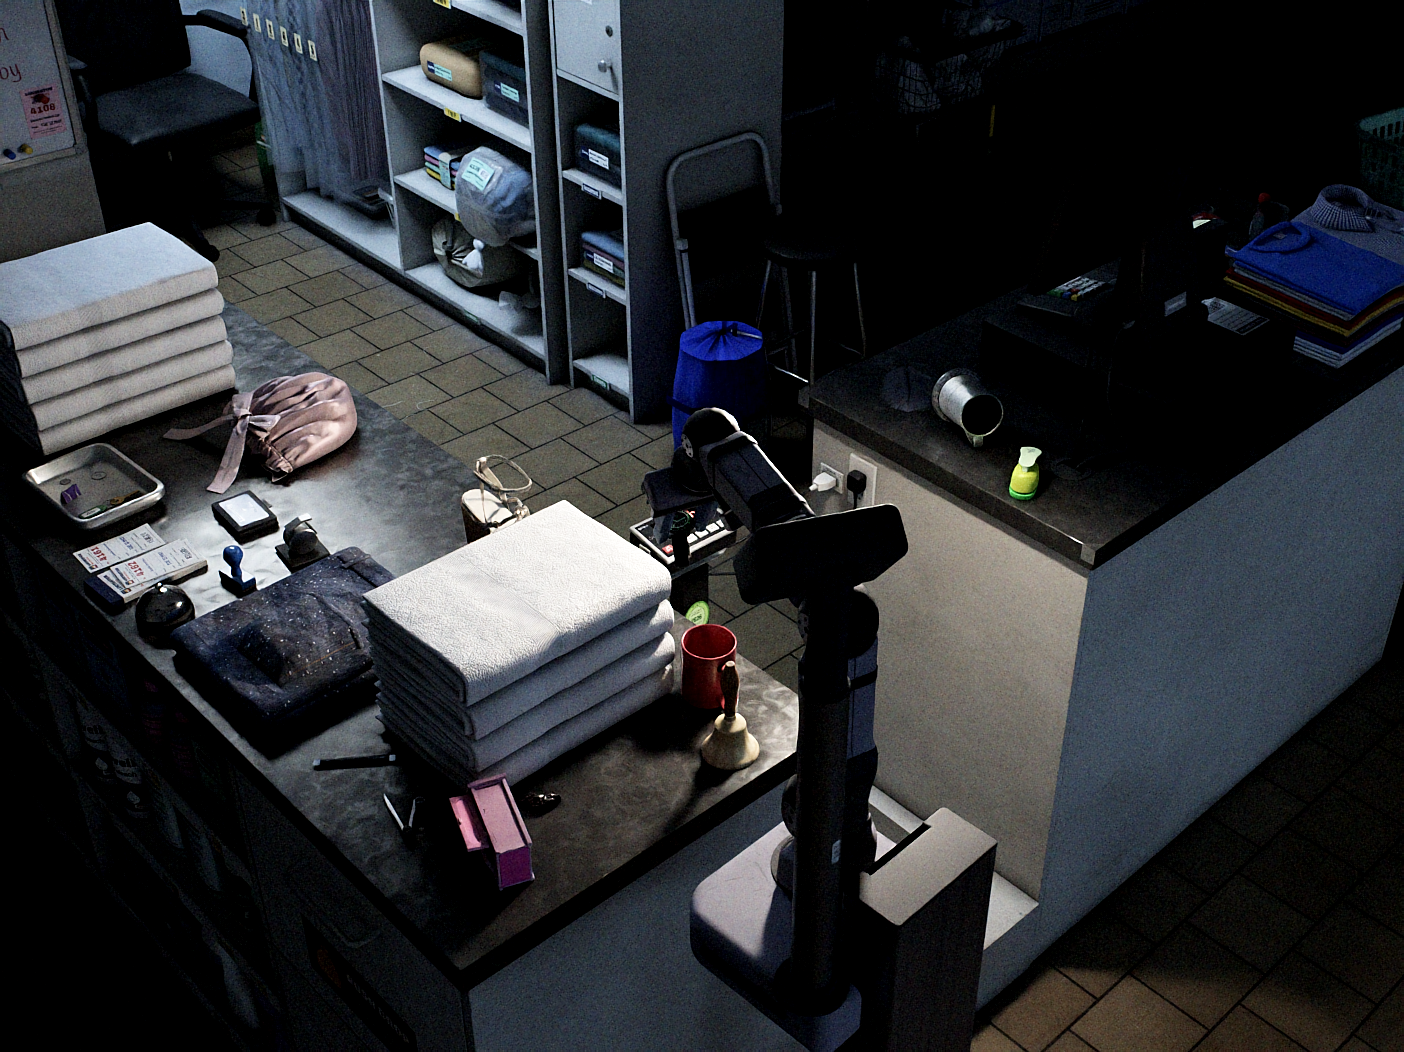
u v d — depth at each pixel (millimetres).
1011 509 2930
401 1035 2343
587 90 4827
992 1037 3275
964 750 3307
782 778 2381
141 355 2963
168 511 2802
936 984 2025
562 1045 2288
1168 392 3057
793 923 1872
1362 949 3503
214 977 3082
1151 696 3302
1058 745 3098
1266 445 3161
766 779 2351
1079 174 2958
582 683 2311
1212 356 3179
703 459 1993
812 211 6499
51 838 3605
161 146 5650
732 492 1945
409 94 5420
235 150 6755
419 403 5176
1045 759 3140
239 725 2372
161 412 3048
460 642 2186
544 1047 2258
